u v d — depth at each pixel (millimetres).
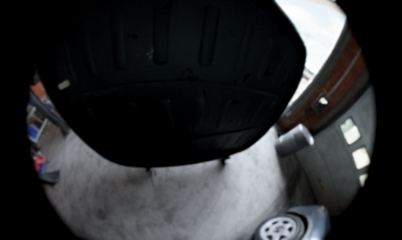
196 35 217
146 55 218
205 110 466
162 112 398
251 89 428
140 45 186
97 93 207
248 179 924
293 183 792
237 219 528
